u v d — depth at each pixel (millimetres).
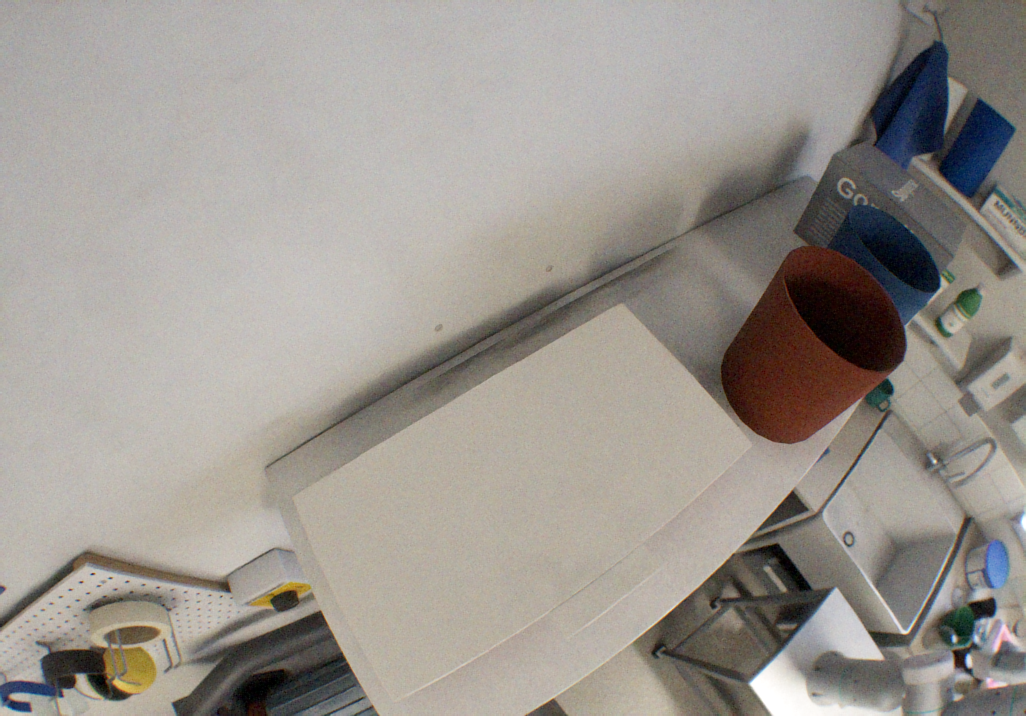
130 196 128
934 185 683
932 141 467
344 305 274
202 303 198
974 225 621
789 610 1554
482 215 288
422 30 159
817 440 345
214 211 167
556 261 384
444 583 249
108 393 184
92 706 496
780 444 345
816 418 295
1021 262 447
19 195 81
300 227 209
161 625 315
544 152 272
